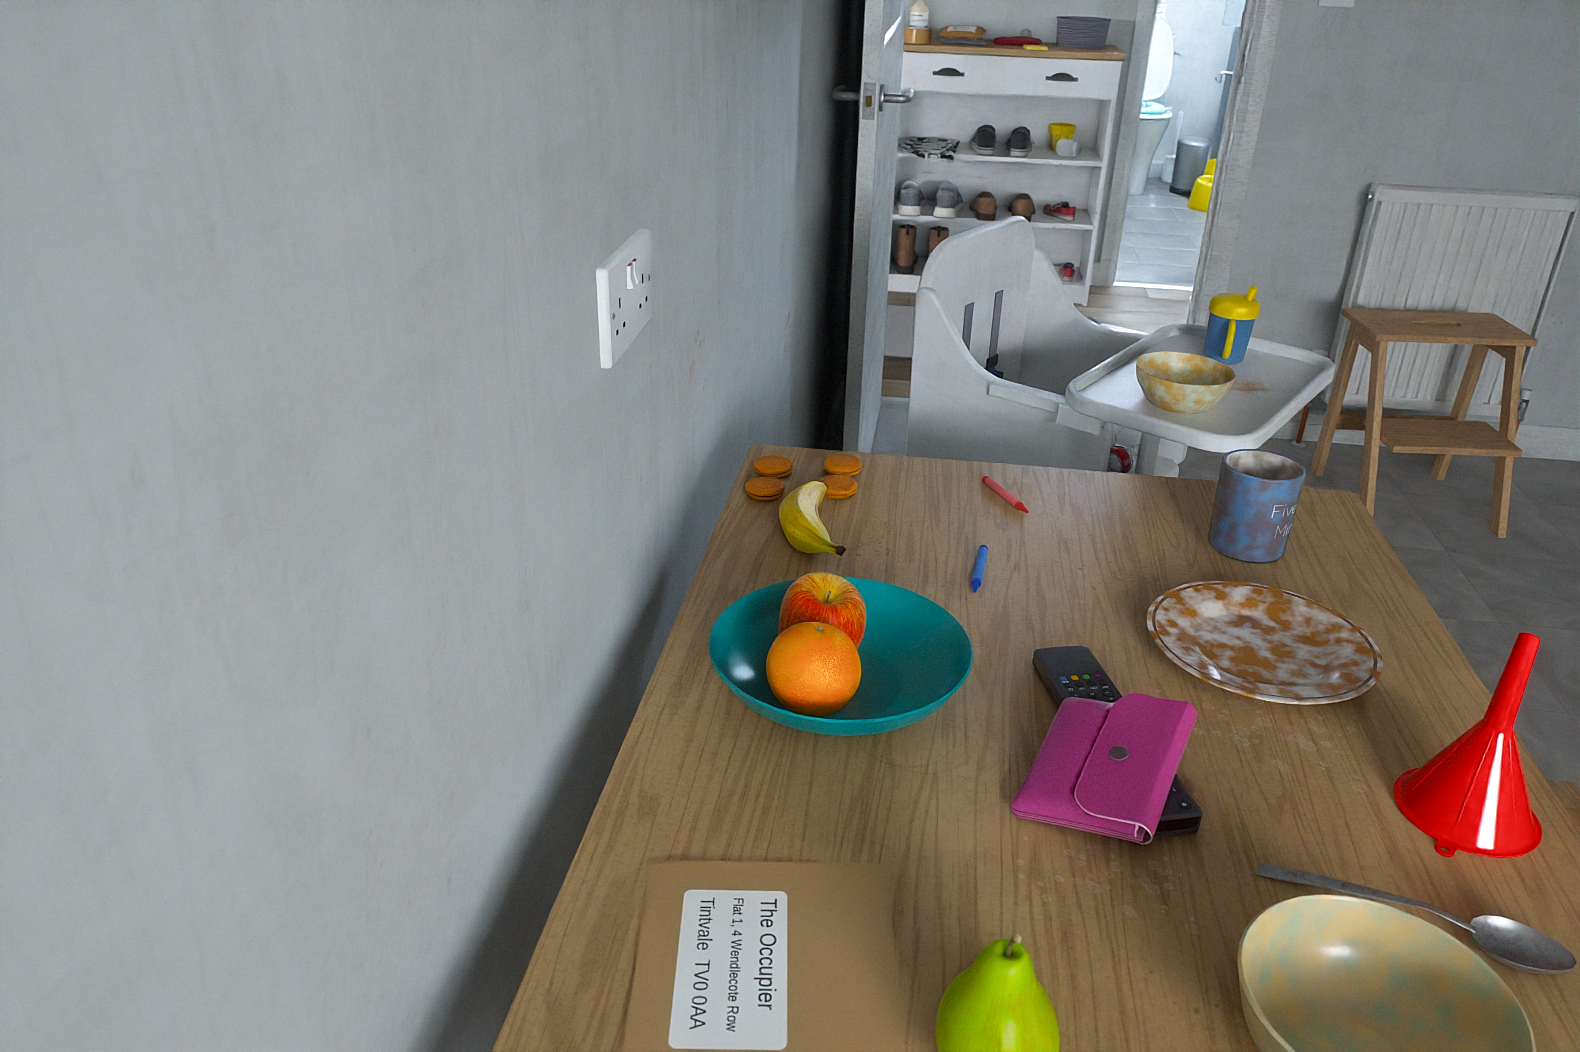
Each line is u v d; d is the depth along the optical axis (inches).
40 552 14.91
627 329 40.69
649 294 43.32
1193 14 259.83
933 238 180.19
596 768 43.00
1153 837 33.43
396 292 24.01
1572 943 30.35
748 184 64.47
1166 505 52.64
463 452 28.18
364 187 22.33
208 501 18.31
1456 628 99.95
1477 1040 25.98
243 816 20.05
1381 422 116.93
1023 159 173.04
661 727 37.28
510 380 30.89
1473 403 128.81
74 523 15.46
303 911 22.39
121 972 17.20
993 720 38.11
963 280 71.27
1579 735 87.00
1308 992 27.84
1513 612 102.60
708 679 39.69
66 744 15.66
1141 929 30.35
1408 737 37.94
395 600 25.19
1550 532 116.64
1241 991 25.90
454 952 30.42
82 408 15.42
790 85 77.16
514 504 32.00
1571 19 114.18
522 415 32.02
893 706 38.10
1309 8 116.70
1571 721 88.53
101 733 16.33
